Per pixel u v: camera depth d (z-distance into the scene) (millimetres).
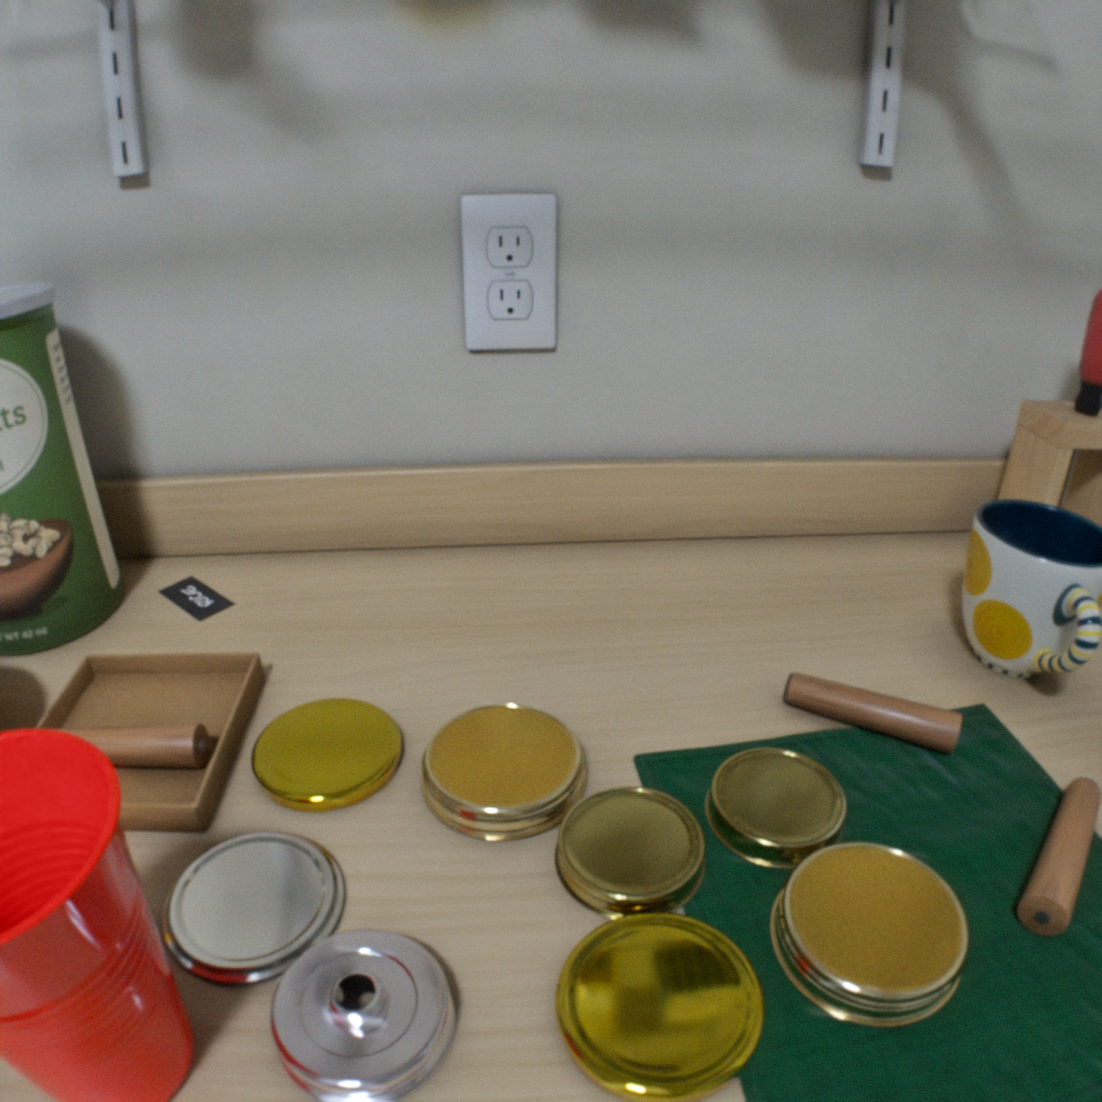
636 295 563
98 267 517
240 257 526
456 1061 264
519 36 469
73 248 508
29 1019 177
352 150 498
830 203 536
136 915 214
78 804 238
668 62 483
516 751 396
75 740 226
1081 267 565
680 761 412
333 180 507
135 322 541
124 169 476
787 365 596
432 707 455
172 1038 237
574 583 585
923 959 276
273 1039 253
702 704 457
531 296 552
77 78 450
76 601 502
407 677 480
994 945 297
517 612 549
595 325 572
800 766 387
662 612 548
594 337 576
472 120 495
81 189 488
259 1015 276
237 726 419
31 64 439
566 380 591
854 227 545
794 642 513
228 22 446
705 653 503
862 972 274
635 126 503
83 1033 193
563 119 498
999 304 579
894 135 502
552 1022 279
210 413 581
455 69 477
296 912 317
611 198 527
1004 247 556
